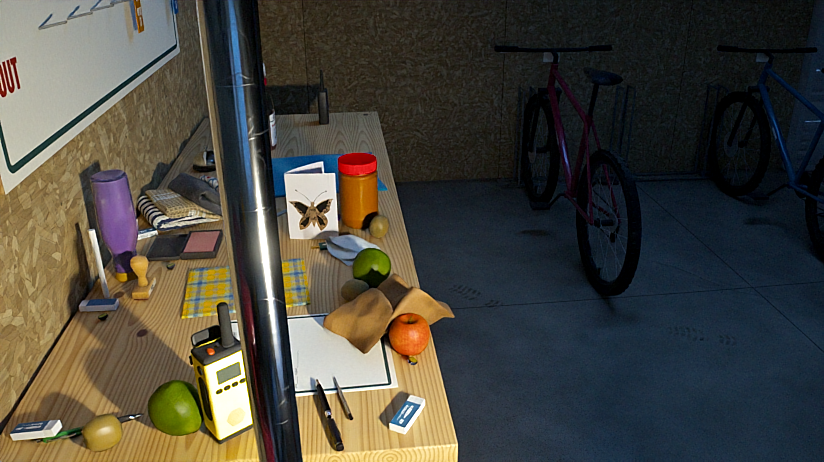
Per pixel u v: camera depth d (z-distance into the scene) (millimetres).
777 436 2107
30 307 980
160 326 1091
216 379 792
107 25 1324
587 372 2456
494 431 2171
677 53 4146
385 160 1868
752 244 3442
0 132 878
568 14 3969
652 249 3397
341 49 3914
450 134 4215
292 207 1371
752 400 2281
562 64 4099
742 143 3979
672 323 2754
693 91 4268
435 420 882
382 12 3849
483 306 2898
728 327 2717
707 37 4121
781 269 3181
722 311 2834
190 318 1115
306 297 1172
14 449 817
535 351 2585
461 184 4268
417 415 888
